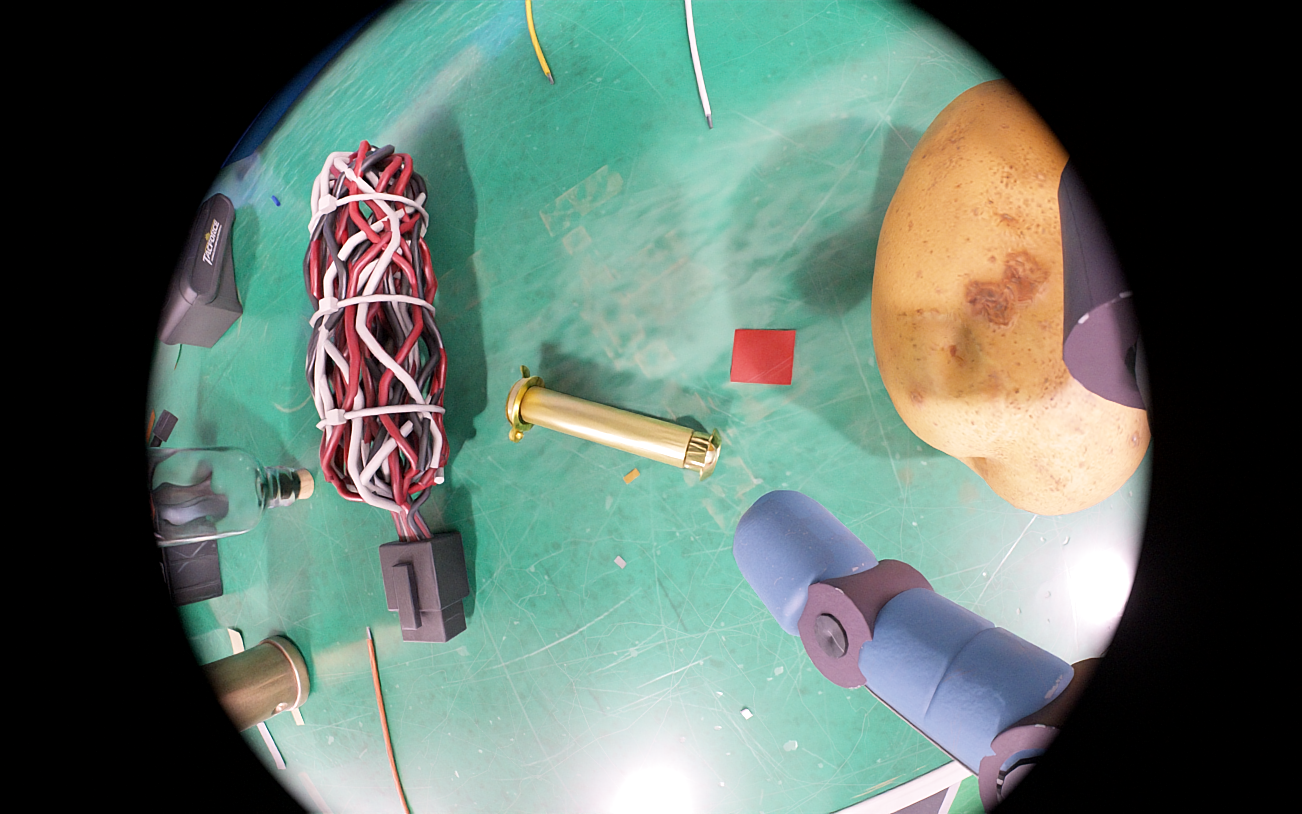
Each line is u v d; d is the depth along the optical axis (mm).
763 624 156
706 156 161
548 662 176
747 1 156
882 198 146
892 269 104
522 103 180
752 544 78
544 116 177
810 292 152
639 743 167
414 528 170
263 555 219
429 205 191
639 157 167
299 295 212
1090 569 128
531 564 178
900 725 143
